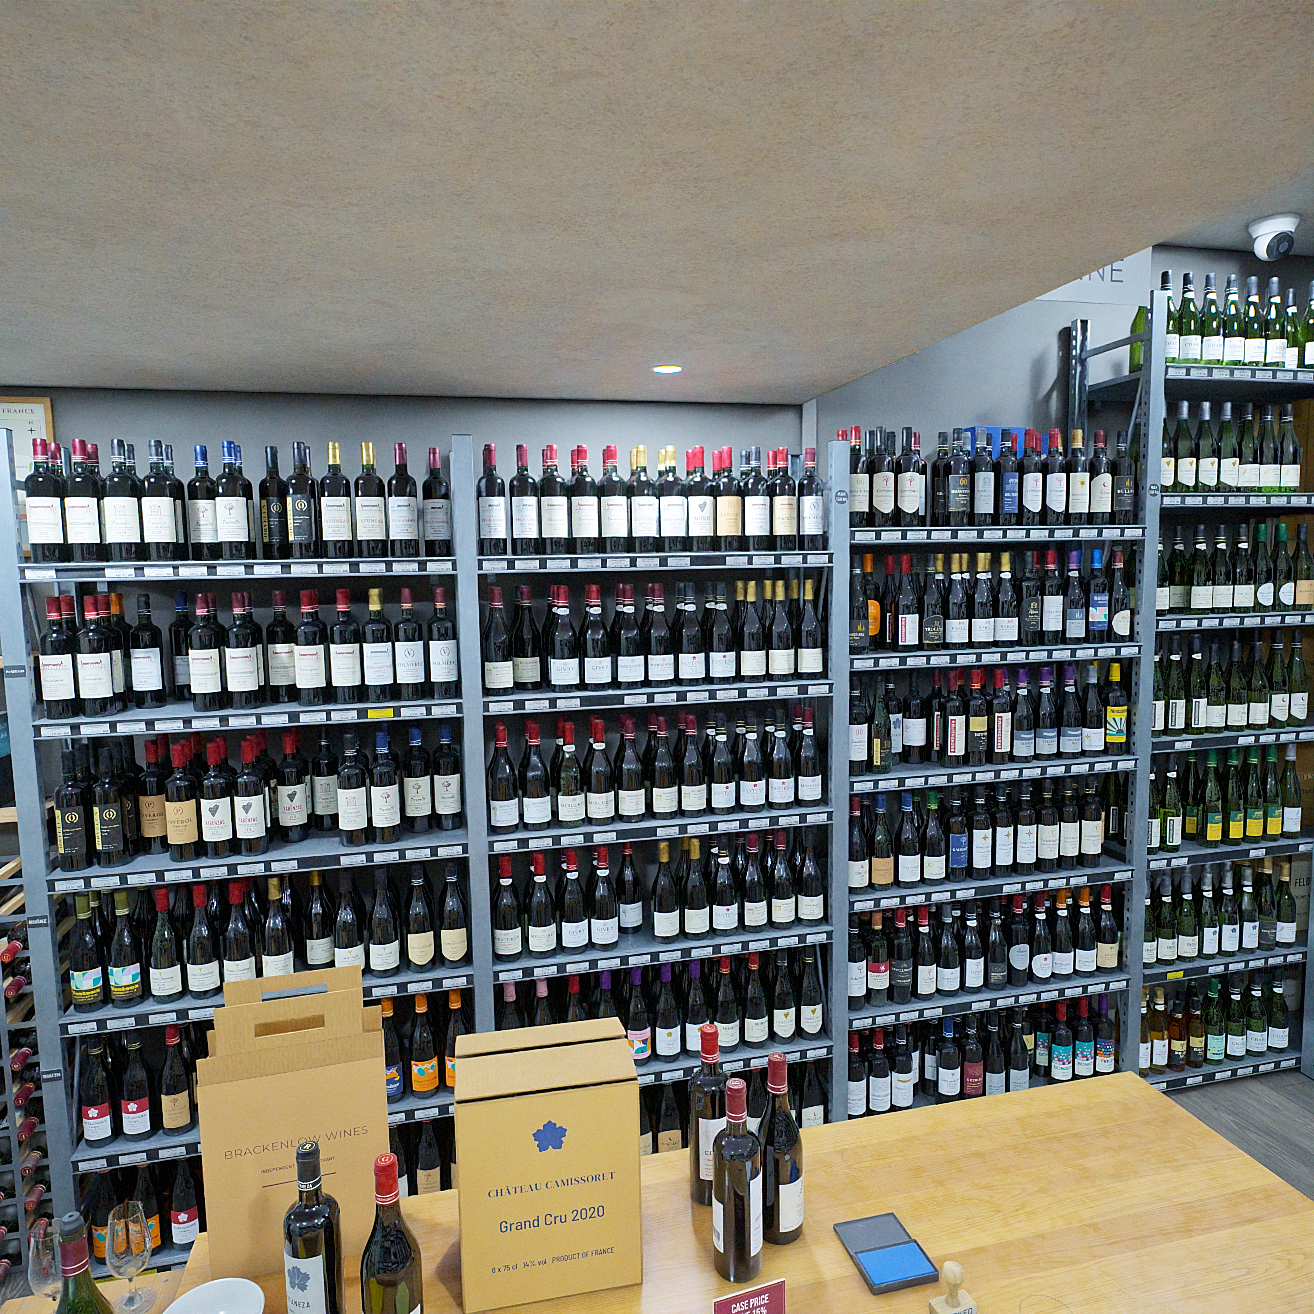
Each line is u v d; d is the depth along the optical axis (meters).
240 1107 1.384
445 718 2.659
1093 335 3.236
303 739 2.734
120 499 2.220
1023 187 1.273
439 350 2.160
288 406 2.638
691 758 2.640
